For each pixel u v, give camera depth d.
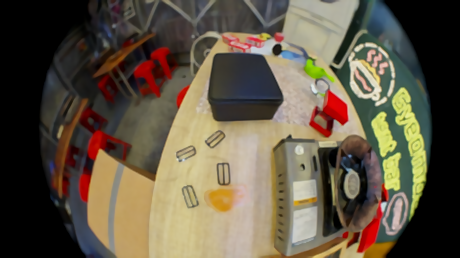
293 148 0.259
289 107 0.441
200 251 0.196
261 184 0.302
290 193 0.211
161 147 1.097
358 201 0.186
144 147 1.078
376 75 0.534
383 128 0.514
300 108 0.444
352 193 0.188
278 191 0.259
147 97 1.441
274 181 0.306
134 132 1.156
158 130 1.190
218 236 0.226
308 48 0.878
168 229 0.218
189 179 0.299
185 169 0.312
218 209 0.264
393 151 0.362
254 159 0.337
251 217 0.256
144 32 1.069
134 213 0.310
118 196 0.328
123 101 1.410
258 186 0.299
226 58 0.413
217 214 0.257
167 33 2.285
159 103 1.384
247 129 0.384
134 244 0.223
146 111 1.315
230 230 0.236
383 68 0.404
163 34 2.290
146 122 1.233
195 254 0.189
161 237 0.200
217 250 0.203
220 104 0.309
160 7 1.515
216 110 0.338
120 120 1.228
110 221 0.239
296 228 0.169
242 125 0.391
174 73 1.716
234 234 0.231
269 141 0.367
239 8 1.775
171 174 0.300
